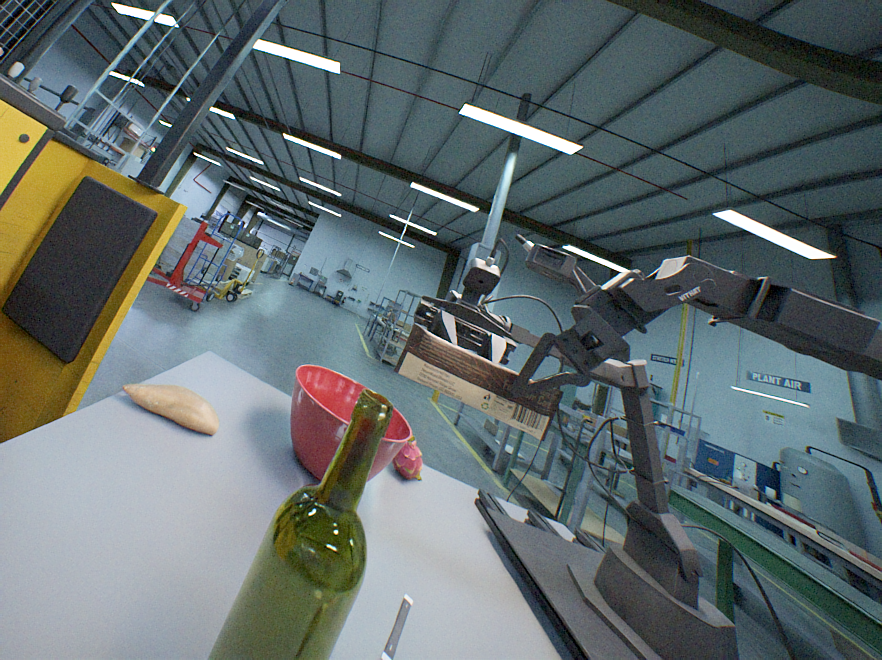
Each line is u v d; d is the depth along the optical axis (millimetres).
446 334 362
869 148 3645
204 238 3996
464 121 8196
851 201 4411
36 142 372
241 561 289
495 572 412
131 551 246
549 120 6749
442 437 3241
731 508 4536
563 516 1837
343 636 246
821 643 1534
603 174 7402
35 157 384
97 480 303
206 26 8899
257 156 20437
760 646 1485
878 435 3798
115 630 180
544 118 6769
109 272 823
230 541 309
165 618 203
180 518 309
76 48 12261
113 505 284
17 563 187
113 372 1717
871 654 2076
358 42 7247
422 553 408
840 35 2871
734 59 3710
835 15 2764
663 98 4884
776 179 4879
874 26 2709
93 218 875
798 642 1709
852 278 4524
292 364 3544
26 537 208
